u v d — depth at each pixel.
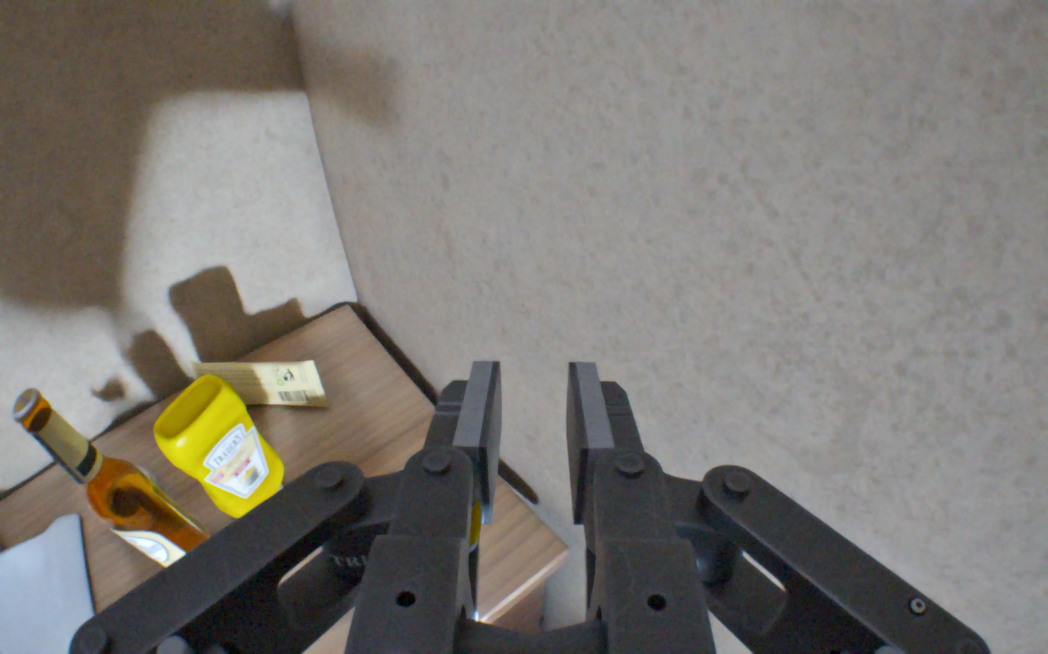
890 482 0.125
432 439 0.092
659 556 0.053
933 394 0.103
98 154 0.297
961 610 0.106
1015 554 0.085
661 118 0.141
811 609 0.051
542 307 0.253
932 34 0.066
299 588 0.070
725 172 0.133
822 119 0.100
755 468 0.177
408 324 0.467
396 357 0.576
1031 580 0.079
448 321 0.373
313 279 0.543
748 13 0.100
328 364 0.500
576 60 0.155
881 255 0.103
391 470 0.400
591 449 0.084
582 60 0.153
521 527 0.360
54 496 0.331
